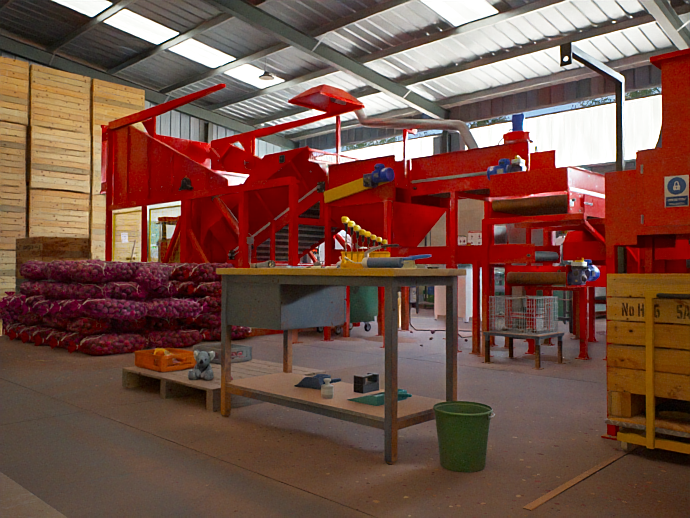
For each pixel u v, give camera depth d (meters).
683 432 2.800
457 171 6.863
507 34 11.748
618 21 10.920
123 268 7.361
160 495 2.426
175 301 6.965
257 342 7.569
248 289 3.583
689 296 2.700
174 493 2.448
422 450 3.046
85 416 3.725
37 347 7.008
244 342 7.564
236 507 2.306
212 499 2.385
